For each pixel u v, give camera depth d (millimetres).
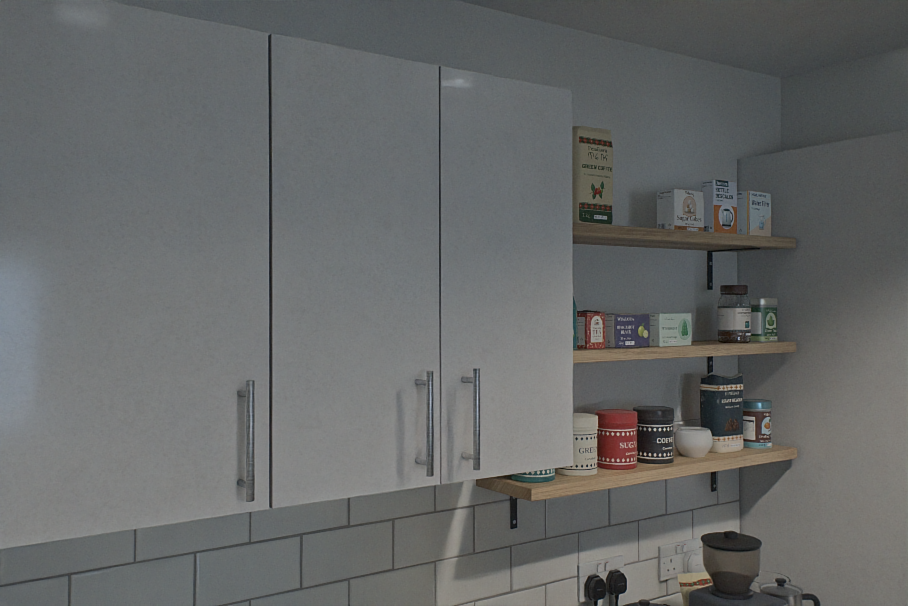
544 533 1991
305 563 1652
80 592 1426
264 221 1275
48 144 1111
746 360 2377
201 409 1220
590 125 2091
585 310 1892
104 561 1446
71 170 1126
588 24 2030
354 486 1357
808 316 2227
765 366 2329
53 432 1112
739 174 2397
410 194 1419
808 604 2230
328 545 1680
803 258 2238
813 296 2215
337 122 1344
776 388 2302
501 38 1938
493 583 1908
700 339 2316
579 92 2071
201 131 1222
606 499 2104
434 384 1444
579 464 1859
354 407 1358
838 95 2376
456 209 1471
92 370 1139
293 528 1639
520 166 1551
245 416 1257
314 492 1318
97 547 1440
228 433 1242
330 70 1337
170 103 1198
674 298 2259
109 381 1151
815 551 2213
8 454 1083
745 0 1881
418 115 1428
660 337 1974
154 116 1186
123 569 1464
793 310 2261
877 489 2082
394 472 1399
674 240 1976
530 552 1968
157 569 1496
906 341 2026
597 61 2105
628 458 1933
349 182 1355
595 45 2102
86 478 1134
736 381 2174
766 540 2328
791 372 2266
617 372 2139
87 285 1136
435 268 1446
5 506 1081
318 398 1323
